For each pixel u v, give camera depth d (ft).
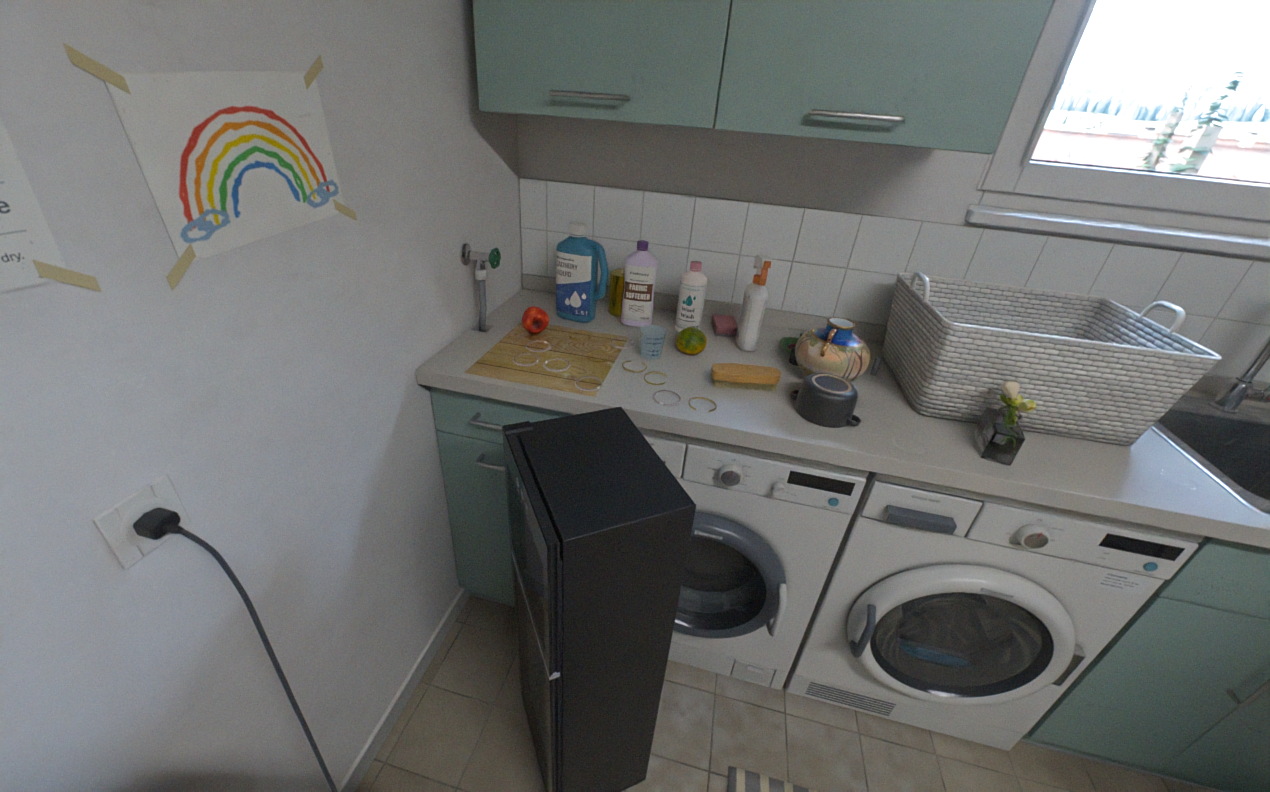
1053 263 4.168
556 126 4.611
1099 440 3.469
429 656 4.728
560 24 3.277
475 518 4.578
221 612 2.471
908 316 3.881
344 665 3.520
